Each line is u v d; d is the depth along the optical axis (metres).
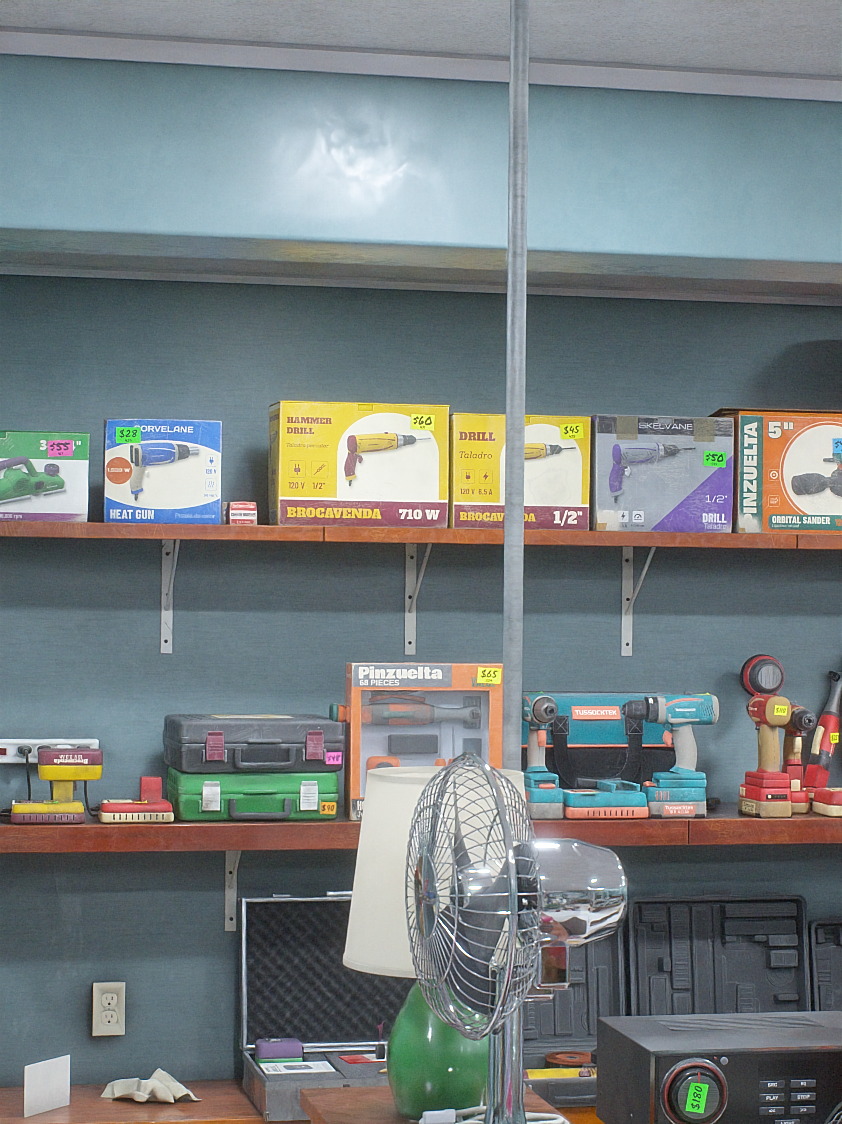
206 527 4.975
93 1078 5.311
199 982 5.363
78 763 4.942
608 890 2.276
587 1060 5.317
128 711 5.335
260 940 5.364
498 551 5.518
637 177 3.979
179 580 5.362
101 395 5.329
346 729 5.135
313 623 5.425
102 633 5.325
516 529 2.667
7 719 5.279
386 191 3.888
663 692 5.465
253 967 5.345
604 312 5.577
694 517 5.227
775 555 5.661
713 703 5.243
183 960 5.356
